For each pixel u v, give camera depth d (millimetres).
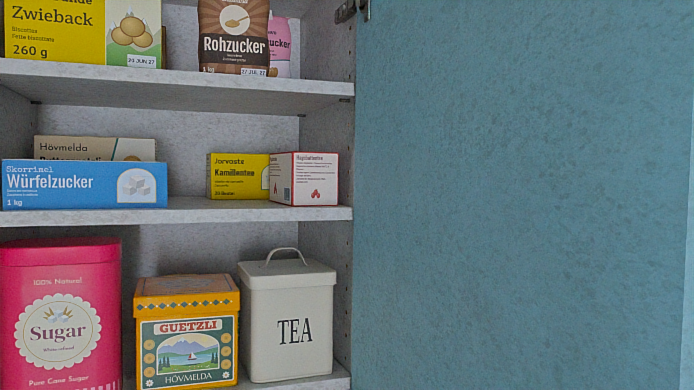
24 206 589
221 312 660
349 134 717
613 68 302
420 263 515
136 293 646
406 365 544
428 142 499
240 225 944
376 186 612
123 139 777
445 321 473
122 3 616
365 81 641
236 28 664
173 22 888
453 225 460
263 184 847
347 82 724
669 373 271
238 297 664
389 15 577
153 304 631
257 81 643
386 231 588
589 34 318
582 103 323
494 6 404
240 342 758
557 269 344
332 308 713
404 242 547
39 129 831
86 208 612
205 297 650
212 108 855
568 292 335
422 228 511
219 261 935
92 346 611
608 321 306
